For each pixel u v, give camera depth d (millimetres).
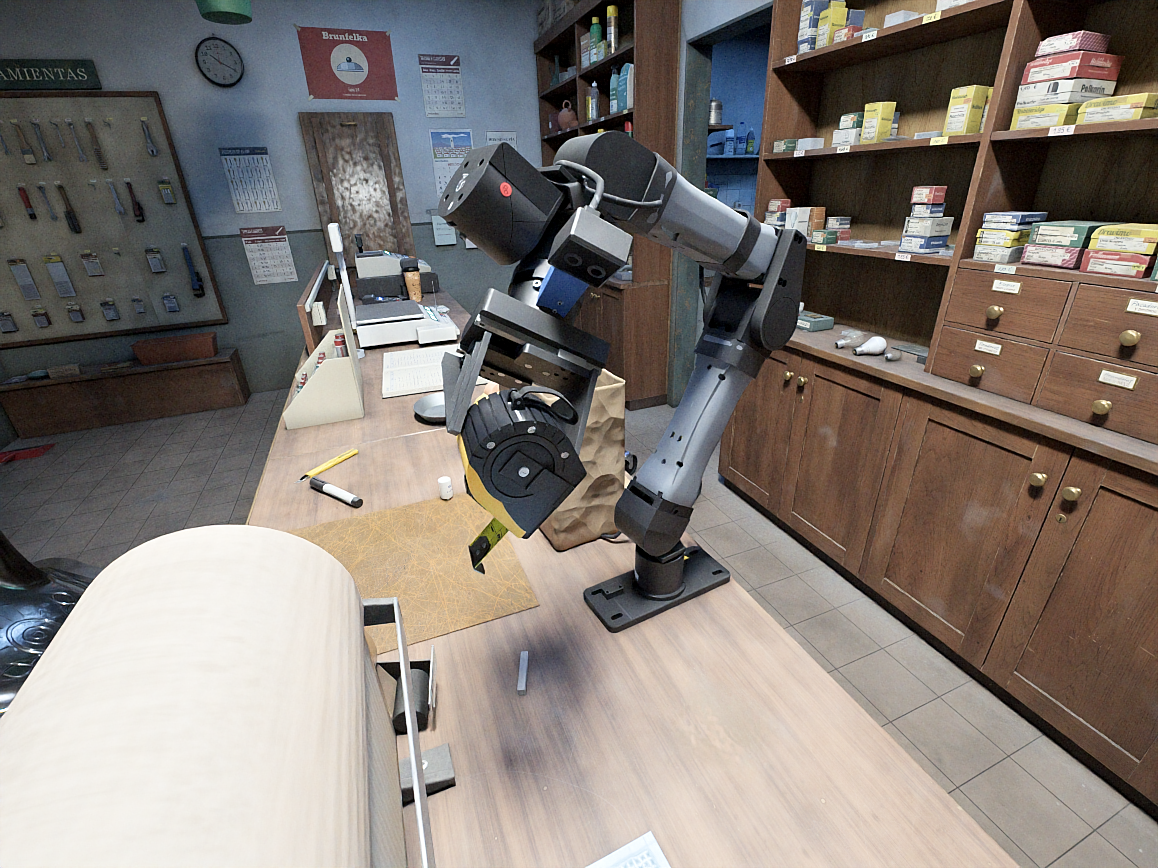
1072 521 1216
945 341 1488
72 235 3366
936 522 1557
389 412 1258
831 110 1976
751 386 2250
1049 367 1261
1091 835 1174
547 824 426
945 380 1495
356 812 194
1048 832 1185
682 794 443
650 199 429
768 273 539
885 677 1590
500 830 422
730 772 459
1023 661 1387
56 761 155
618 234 337
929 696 1524
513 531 337
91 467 3074
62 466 3099
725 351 563
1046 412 1270
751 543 2214
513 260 395
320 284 2194
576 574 705
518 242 382
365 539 791
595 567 717
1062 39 1142
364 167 3782
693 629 610
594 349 384
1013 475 1329
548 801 442
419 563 735
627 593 654
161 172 3414
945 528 1533
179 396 3751
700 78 2795
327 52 3517
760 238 517
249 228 3739
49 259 3348
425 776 447
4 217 3207
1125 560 1138
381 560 744
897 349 1778
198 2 1947
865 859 394
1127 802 1232
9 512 2636
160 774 155
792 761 465
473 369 337
